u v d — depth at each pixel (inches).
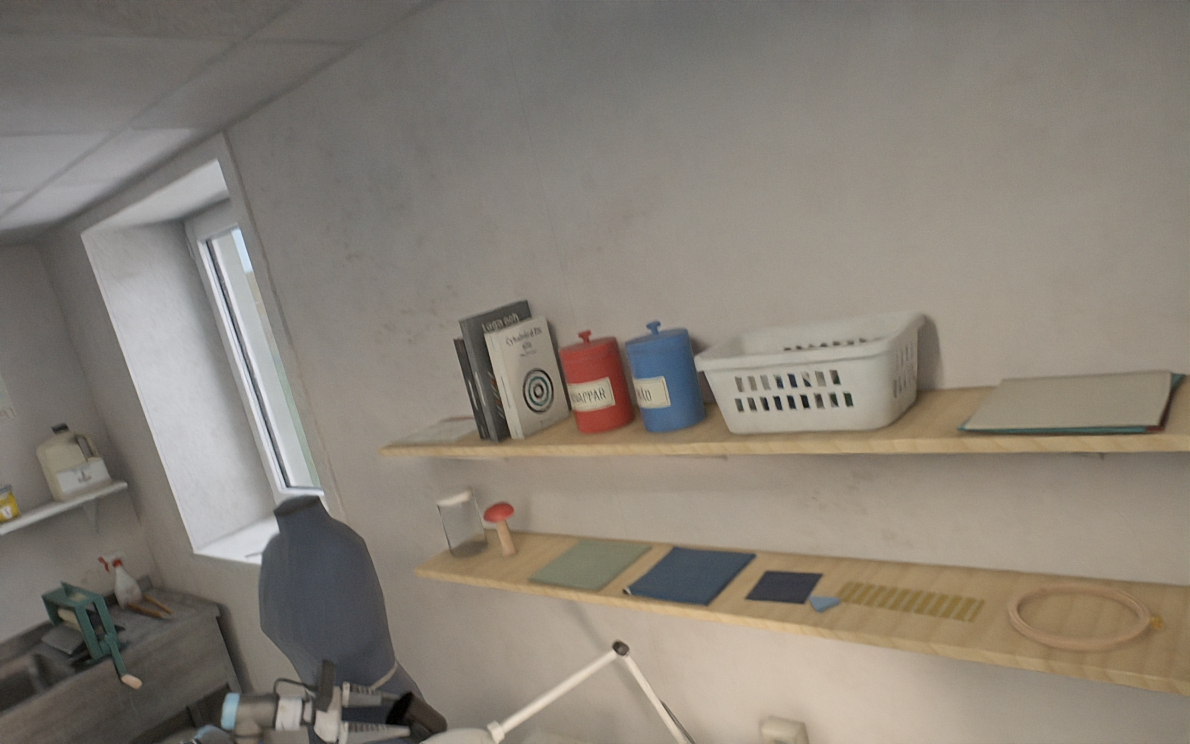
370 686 71.08
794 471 52.42
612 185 54.59
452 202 64.68
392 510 83.90
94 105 64.33
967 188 41.10
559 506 67.57
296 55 64.31
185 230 122.84
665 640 64.51
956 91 40.11
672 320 54.84
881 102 42.42
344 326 79.33
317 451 88.85
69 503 118.79
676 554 57.96
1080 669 36.31
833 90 43.75
